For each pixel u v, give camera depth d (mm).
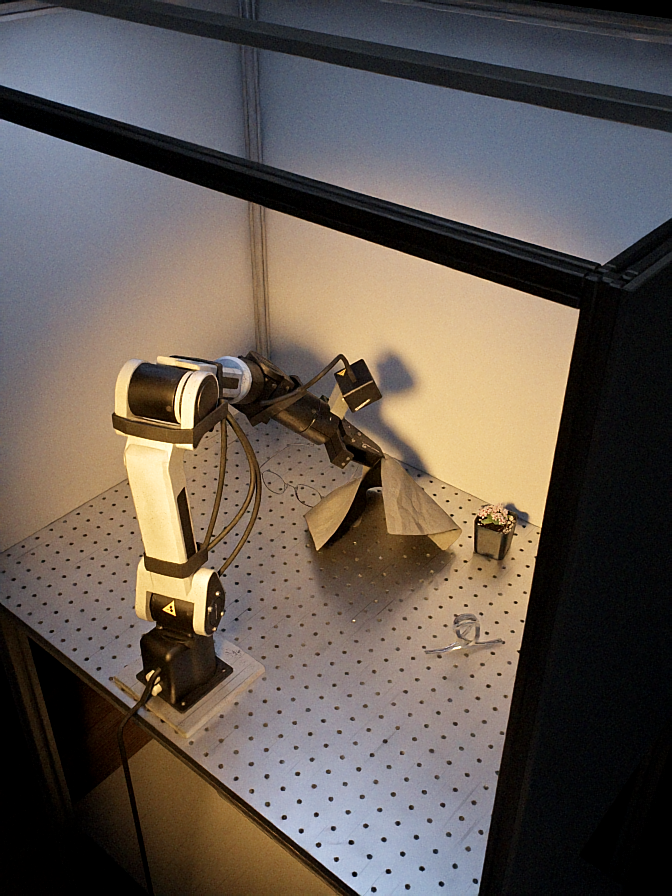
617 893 1615
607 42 1040
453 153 1236
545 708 637
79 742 2136
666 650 938
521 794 699
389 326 1455
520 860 764
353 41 832
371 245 1404
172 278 1445
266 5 1332
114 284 1359
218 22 897
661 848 1755
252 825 1716
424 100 1229
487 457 1443
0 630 1394
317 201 564
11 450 1328
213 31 903
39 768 1595
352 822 1025
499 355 1337
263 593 1317
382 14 1213
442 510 1392
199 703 1144
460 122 1208
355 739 1115
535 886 862
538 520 1432
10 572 1352
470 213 1261
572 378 499
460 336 1369
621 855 1606
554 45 1081
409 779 1070
